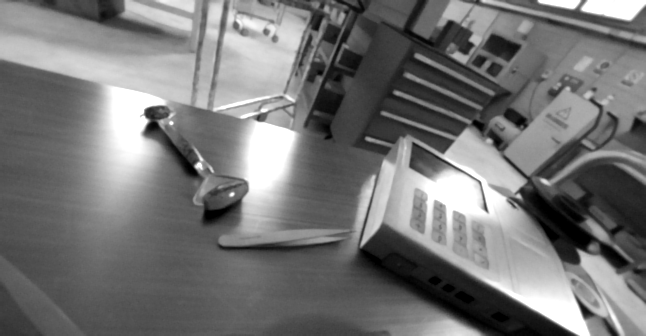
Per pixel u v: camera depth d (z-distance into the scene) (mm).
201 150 245
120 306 128
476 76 1288
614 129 1650
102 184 176
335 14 3328
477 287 198
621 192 2781
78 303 121
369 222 241
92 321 118
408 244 201
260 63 2764
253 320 150
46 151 176
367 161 357
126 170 193
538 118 3425
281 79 2632
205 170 210
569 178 470
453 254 205
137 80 1632
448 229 224
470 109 1431
